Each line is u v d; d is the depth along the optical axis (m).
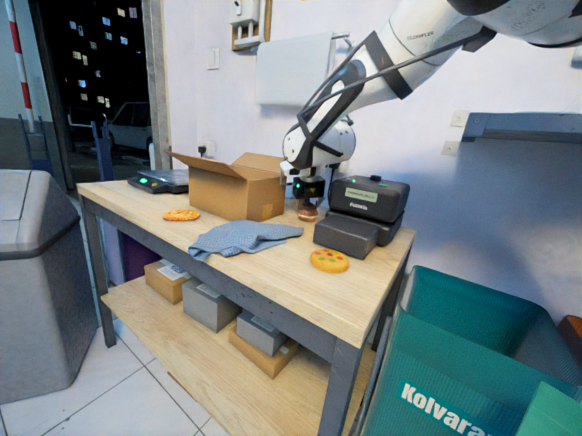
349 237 0.528
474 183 0.668
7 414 0.869
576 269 0.591
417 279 0.759
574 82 0.534
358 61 0.381
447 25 0.303
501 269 0.673
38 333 0.849
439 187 0.717
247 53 1.011
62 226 0.931
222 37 1.069
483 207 0.667
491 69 0.603
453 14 0.294
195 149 1.324
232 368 0.792
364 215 0.614
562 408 0.295
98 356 1.108
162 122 1.168
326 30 0.810
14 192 0.789
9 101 2.731
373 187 0.591
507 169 0.624
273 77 0.877
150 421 0.886
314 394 0.737
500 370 0.449
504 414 0.463
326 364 0.840
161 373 1.059
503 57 0.587
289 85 0.846
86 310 1.120
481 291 0.676
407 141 0.740
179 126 1.217
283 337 0.814
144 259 1.432
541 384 0.323
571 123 0.375
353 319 0.349
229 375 0.769
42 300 0.821
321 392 0.745
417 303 0.776
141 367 1.077
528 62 0.566
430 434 0.558
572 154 0.557
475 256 0.701
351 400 0.731
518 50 0.571
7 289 0.773
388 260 0.545
